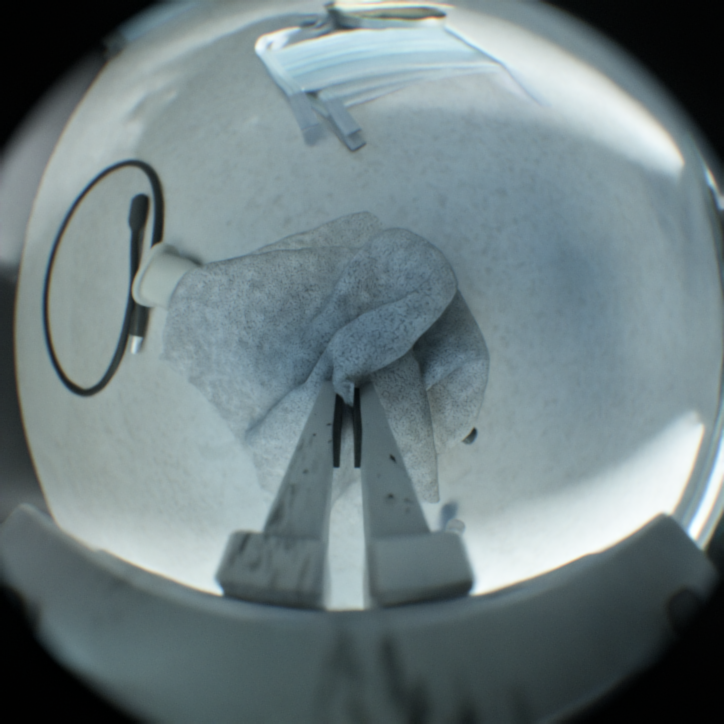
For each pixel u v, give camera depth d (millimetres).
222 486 151
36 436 174
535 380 131
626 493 135
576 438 133
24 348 159
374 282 94
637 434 129
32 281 147
